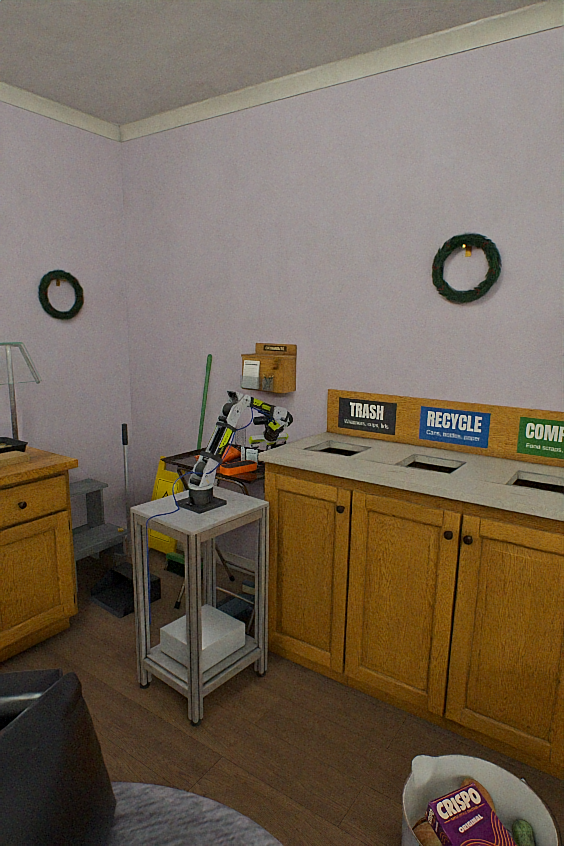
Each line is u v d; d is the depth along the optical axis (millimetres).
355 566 2027
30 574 2235
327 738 1888
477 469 2005
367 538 1990
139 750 1819
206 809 1177
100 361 3258
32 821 903
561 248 1961
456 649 1842
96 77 2474
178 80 2495
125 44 2170
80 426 3197
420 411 2347
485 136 2049
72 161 2940
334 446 2443
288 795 1656
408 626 1938
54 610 2353
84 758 1048
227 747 1840
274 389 2656
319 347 2615
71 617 2626
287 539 2199
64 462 2273
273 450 2247
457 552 1791
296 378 2720
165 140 2979
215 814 1164
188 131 2876
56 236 2918
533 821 1465
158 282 3179
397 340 2380
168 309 3166
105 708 2014
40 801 929
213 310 2967
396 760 1797
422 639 1916
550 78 1898
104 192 3133
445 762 1593
